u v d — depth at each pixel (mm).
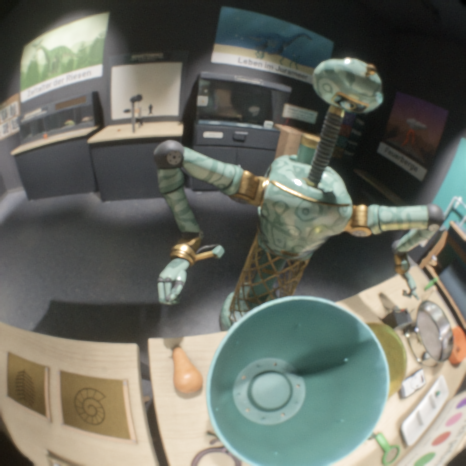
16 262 993
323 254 1821
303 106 2429
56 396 198
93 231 1563
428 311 519
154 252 1529
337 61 254
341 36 1644
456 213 1507
